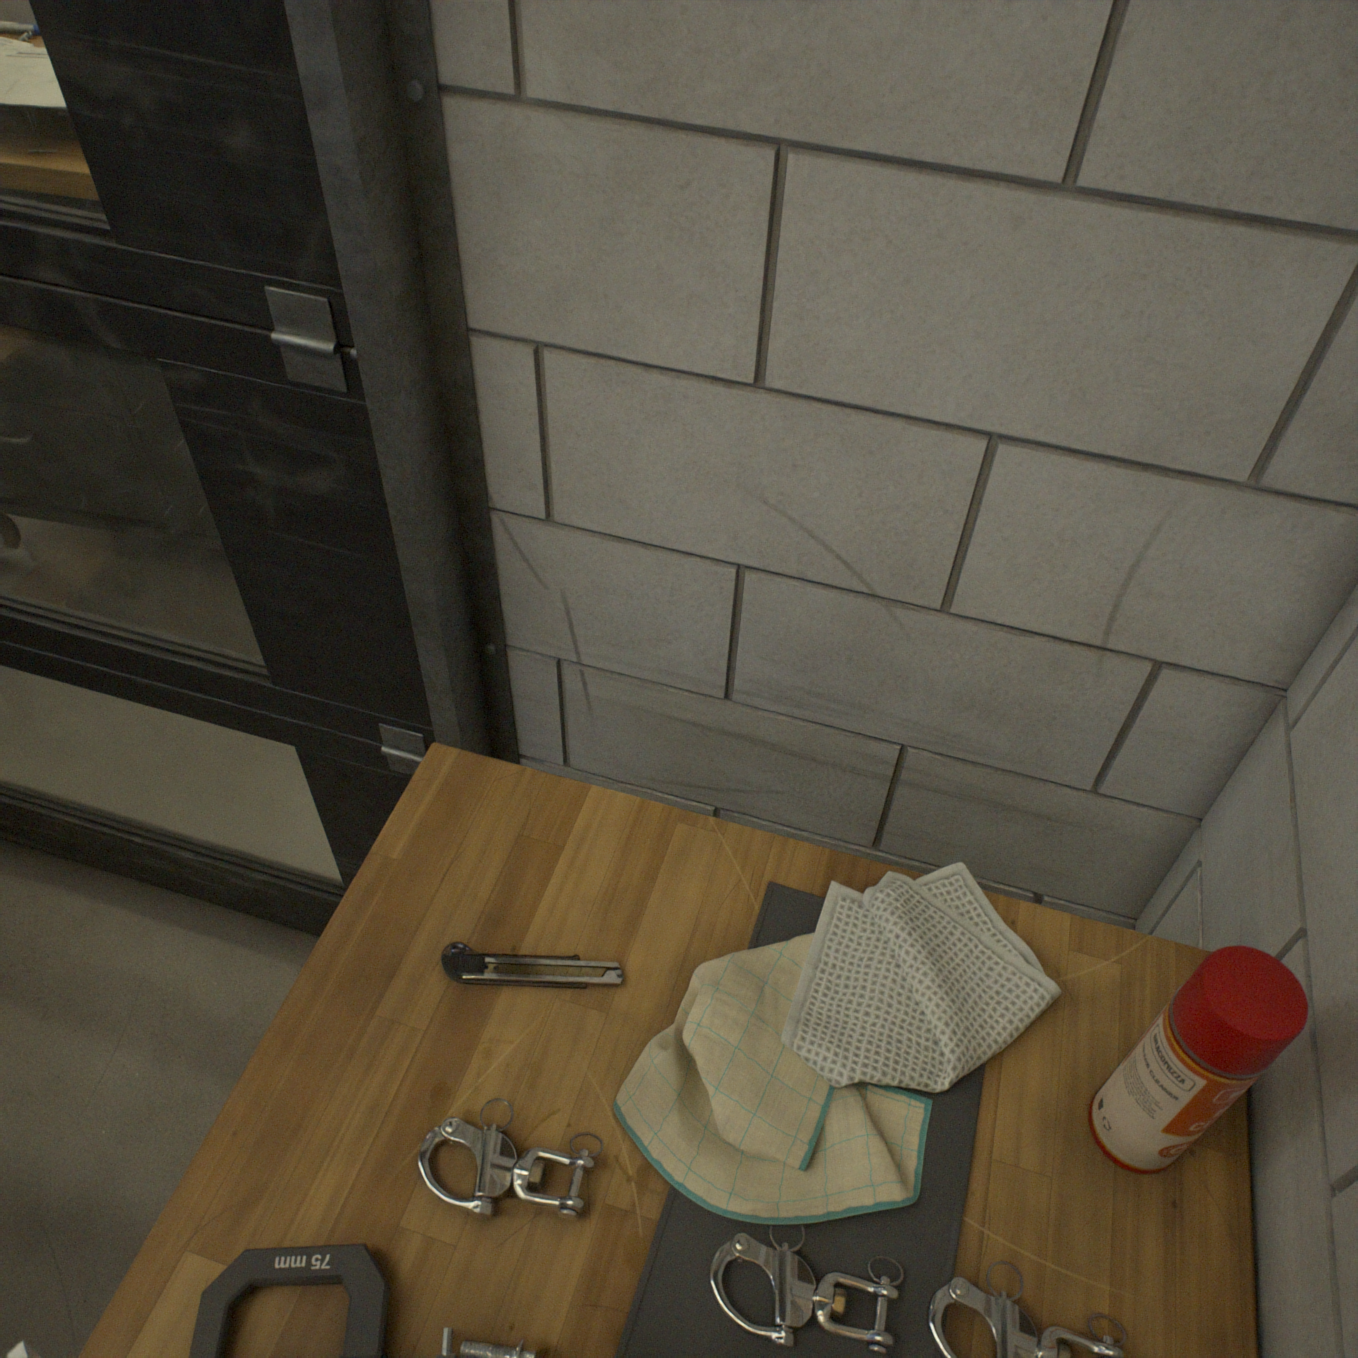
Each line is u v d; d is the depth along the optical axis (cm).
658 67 78.1
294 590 124.1
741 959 89.3
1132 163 73.6
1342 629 90.9
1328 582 91.4
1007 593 101.9
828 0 72.0
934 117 75.1
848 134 77.5
